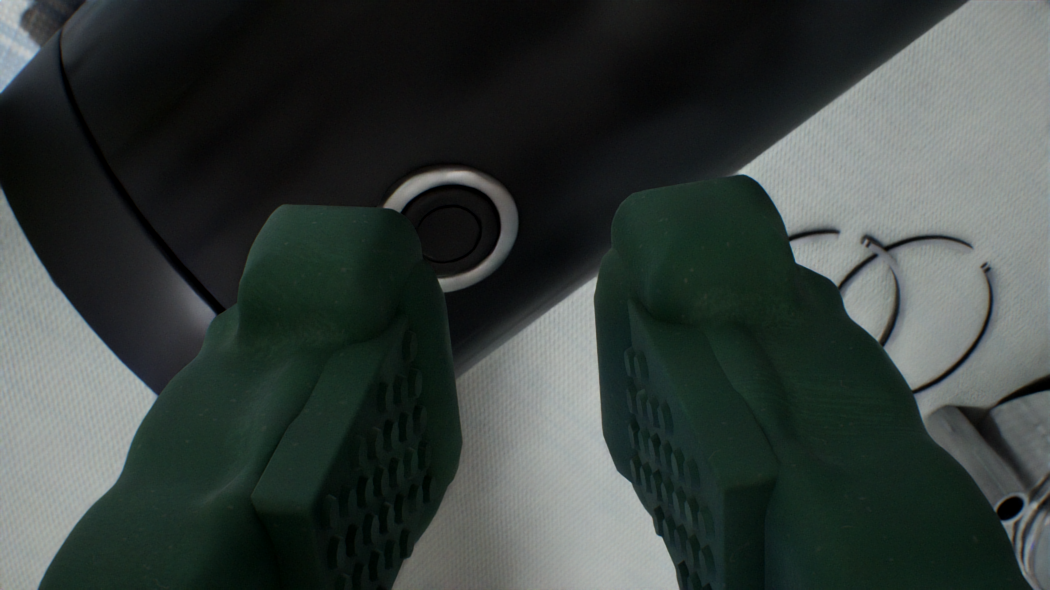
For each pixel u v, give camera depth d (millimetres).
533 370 396
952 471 145
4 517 376
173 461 155
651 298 165
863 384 156
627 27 246
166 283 261
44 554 385
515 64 248
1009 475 419
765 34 251
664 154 262
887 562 137
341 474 152
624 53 248
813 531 141
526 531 422
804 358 160
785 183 387
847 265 405
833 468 146
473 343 282
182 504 149
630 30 246
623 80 251
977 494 143
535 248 267
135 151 260
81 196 263
